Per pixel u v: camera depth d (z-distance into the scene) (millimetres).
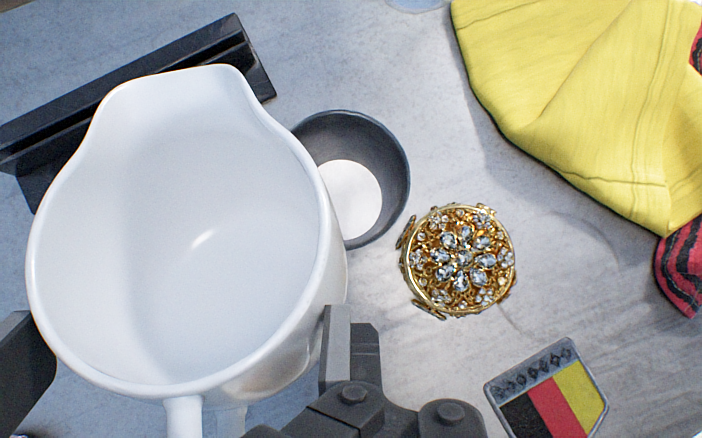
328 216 158
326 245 155
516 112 376
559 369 374
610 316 378
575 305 379
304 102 395
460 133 391
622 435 370
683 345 375
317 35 399
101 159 182
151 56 393
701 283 371
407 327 379
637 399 372
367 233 358
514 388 373
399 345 378
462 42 390
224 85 183
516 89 380
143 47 400
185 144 195
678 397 372
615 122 366
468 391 374
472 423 114
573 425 371
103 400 377
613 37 365
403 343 378
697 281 369
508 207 386
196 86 185
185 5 403
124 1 404
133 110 185
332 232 159
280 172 202
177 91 185
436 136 391
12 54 401
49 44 401
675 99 372
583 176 367
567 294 380
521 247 383
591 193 371
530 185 387
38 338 163
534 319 378
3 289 385
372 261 383
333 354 139
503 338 377
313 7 401
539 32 383
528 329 378
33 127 389
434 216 355
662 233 365
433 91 394
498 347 377
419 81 395
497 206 386
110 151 183
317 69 397
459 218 355
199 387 145
